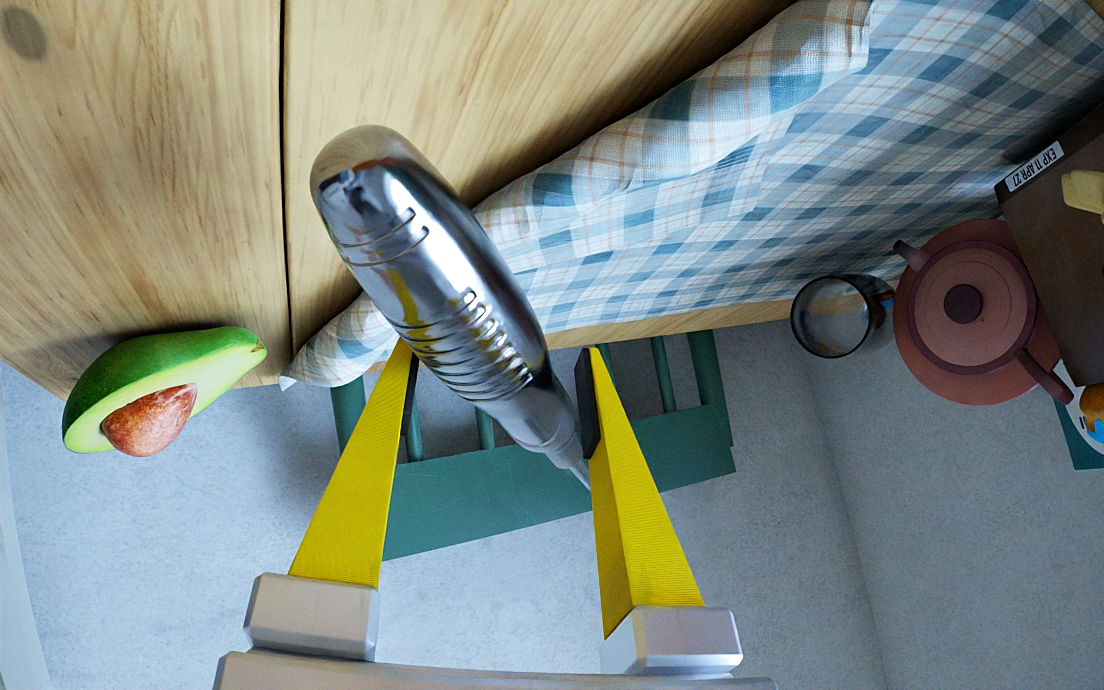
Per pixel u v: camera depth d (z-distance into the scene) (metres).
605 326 0.460
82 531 0.446
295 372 0.315
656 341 0.632
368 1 0.121
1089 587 0.469
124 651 0.429
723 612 0.111
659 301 0.420
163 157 0.150
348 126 0.162
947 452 0.632
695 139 0.169
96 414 0.236
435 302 0.116
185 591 0.468
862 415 0.741
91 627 0.424
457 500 0.516
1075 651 0.473
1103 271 0.231
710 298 0.444
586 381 0.160
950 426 0.627
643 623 0.105
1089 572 0.470
